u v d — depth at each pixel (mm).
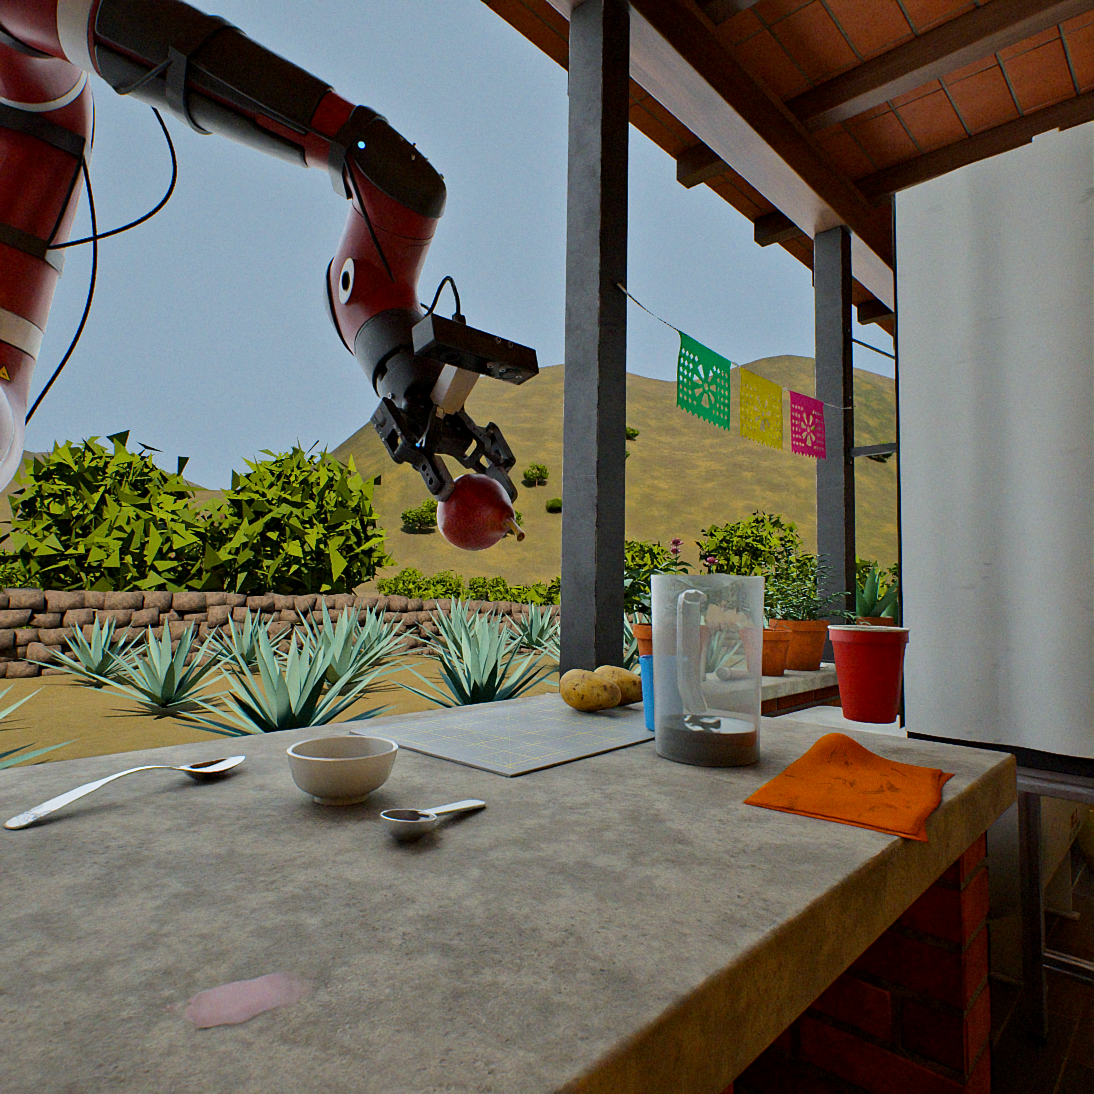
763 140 2046
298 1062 286
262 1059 288
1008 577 1147
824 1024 893
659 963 368
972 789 725
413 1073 281
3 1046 293
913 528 1249
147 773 714
